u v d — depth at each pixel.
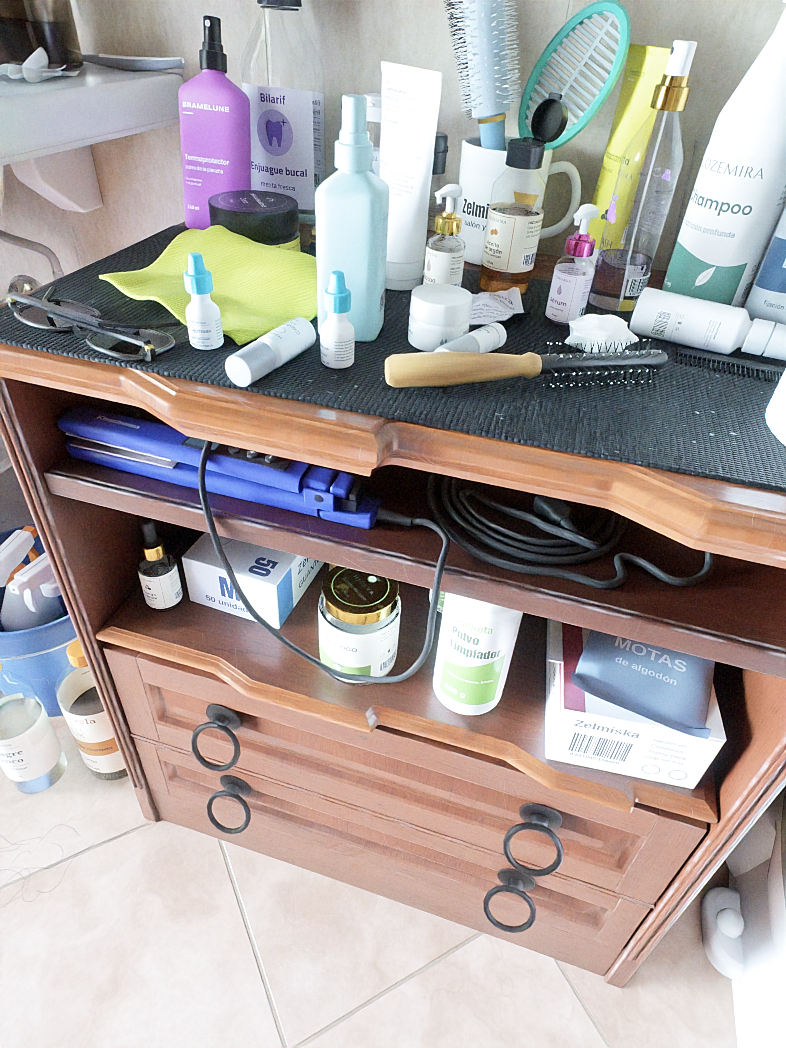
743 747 0.555
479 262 0.657
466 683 0.594
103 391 0.478
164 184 0.810
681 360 0.498
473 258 0.658
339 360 0.455
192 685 0.694
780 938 0.766
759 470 0.388
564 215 0.701
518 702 0.642
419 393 0.440
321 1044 0.753
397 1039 0.761
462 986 0.804
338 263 0.463
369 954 0.824
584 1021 0.785
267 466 0.520
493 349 0.490
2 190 0.686
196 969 0.802
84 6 0.719
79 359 0.465
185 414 0.429
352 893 0.877
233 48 0.700
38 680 0.982
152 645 0.675
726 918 0.840
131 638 0.681
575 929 0.765
